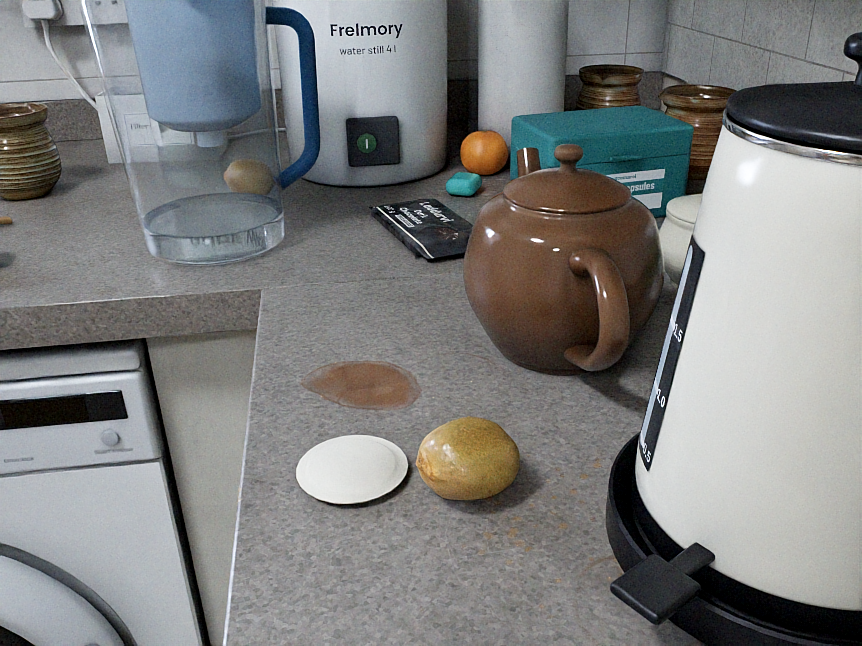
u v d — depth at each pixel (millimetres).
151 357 755
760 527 322
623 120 824
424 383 548
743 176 300
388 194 928
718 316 318
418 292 682
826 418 295
